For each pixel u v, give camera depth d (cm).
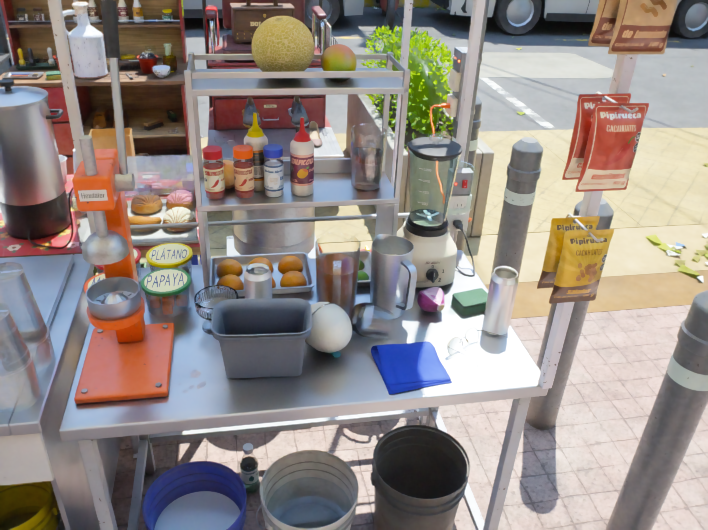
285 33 139.1
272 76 139.9
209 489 189.3
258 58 142.7
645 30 91.9
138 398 133.2
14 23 363.2
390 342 153.9
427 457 197.4
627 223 393.6
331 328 141.6
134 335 145.7
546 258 118.2
